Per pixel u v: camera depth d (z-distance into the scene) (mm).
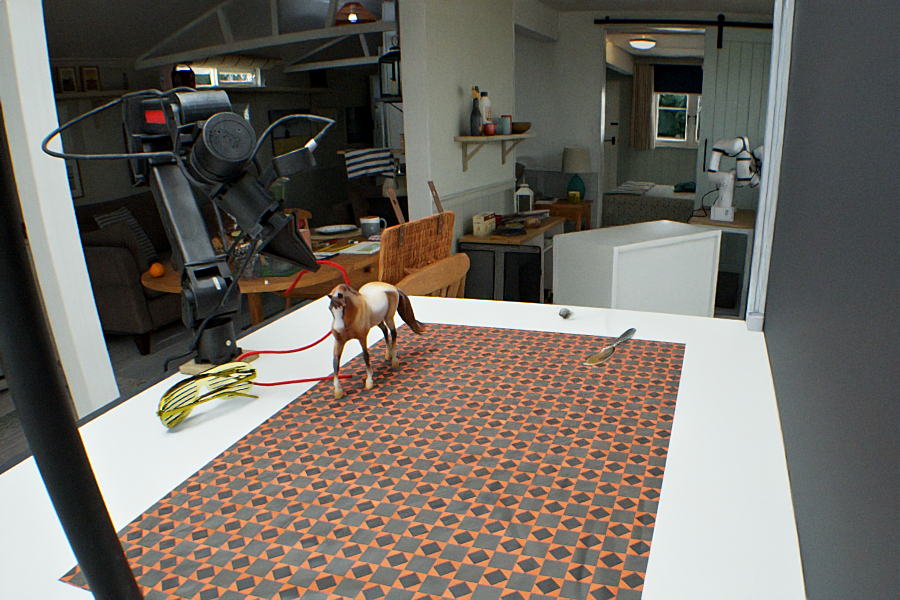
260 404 786
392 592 480
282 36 3587
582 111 4726
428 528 557
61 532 521
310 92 5830
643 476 644
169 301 3603
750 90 4300
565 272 2670
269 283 2004
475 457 673
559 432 728
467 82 3201
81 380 1384
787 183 881
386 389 831
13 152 1138
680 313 2928
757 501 605
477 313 1144
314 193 6352
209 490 599
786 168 903
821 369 533
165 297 3567
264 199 713
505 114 3787
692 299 2960
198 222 839
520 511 585
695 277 2918
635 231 2781
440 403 793
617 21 4312
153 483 607
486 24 3292
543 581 498
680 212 5956
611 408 788
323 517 566
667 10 4225
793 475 622
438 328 1063
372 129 7025
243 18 3976
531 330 1057
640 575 506
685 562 522
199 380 738
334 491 606
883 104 369
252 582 481
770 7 3822
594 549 536
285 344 994
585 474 646
